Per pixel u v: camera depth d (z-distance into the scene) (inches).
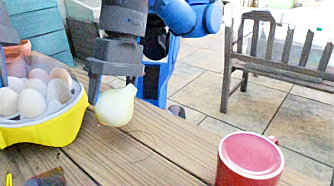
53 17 46.95
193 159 15.82
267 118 71.83
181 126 19.00
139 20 15.33
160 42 34.26
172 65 35.30
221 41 138.19
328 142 61.55
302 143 61.72
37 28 45.14
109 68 15.38
